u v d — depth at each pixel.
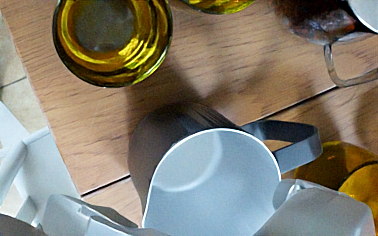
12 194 1.181
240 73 0.439
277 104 0.454
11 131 0.878
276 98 0.453
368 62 0.470
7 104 1.132
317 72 0.458
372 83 0.476
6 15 0.378
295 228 0.161
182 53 0.422
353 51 0.463
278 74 0.448
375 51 0.469
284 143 0.465
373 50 0.468
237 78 0.439
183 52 0.422
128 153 0.401
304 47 0.449
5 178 0.633
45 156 0.753
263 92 0.448
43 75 0.397
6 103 1.131
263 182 0.371
